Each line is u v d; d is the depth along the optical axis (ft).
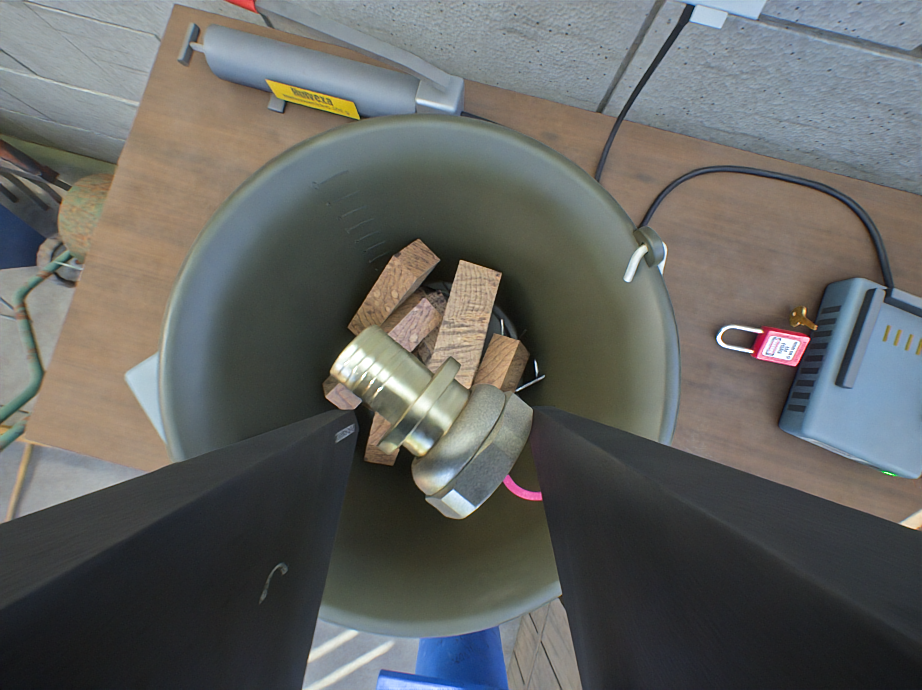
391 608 0.708
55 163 4.518
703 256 1.543
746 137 1.670
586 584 0.227
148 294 1.511
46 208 4.458
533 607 0.695
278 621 0.203
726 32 1.263
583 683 0.235
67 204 3.411
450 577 0.759
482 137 0.768
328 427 0.291
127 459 1.463
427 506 1.039
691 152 1.575
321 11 1.601
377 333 0.339
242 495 0.169
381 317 1.226
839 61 1.261
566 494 0.264
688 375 1.506
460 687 1.353
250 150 1.559
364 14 1.560
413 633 0.689
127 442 1.468
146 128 1.562
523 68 1.616
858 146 1.567
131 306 1.507
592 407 0.911
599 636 0.208
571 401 1.030
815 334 1.468
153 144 1.557
